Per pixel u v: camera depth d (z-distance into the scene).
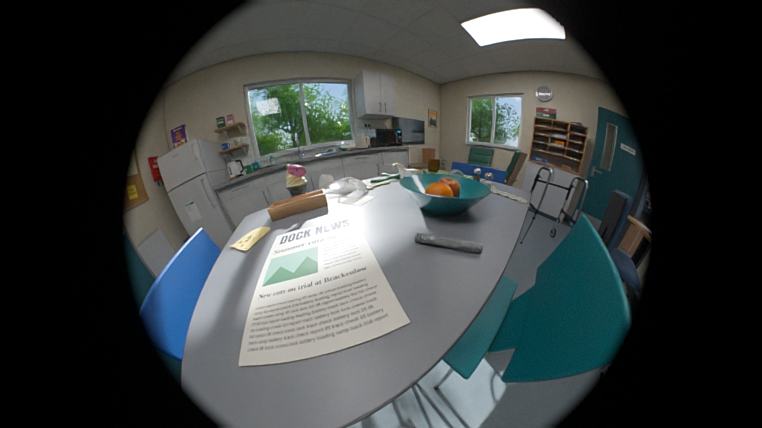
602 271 0.067
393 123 2.235
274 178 1.194
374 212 0.371
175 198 0.499
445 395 0.351
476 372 0.411
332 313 0.138
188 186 0.582
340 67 1.346
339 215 0.370
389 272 0.195
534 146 1.437
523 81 1.135
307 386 0.069
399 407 0.329
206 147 0.670
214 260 0.252
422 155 2.875
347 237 0.271
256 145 1.296
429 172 0.847
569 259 0.171
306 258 0.220
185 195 0.579
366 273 0.191
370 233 0.286
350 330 0.121
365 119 1.983
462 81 1.988
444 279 0.176
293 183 0.449
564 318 0.101
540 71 0.800
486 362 0.439
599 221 0.819
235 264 0.202
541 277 0.259
